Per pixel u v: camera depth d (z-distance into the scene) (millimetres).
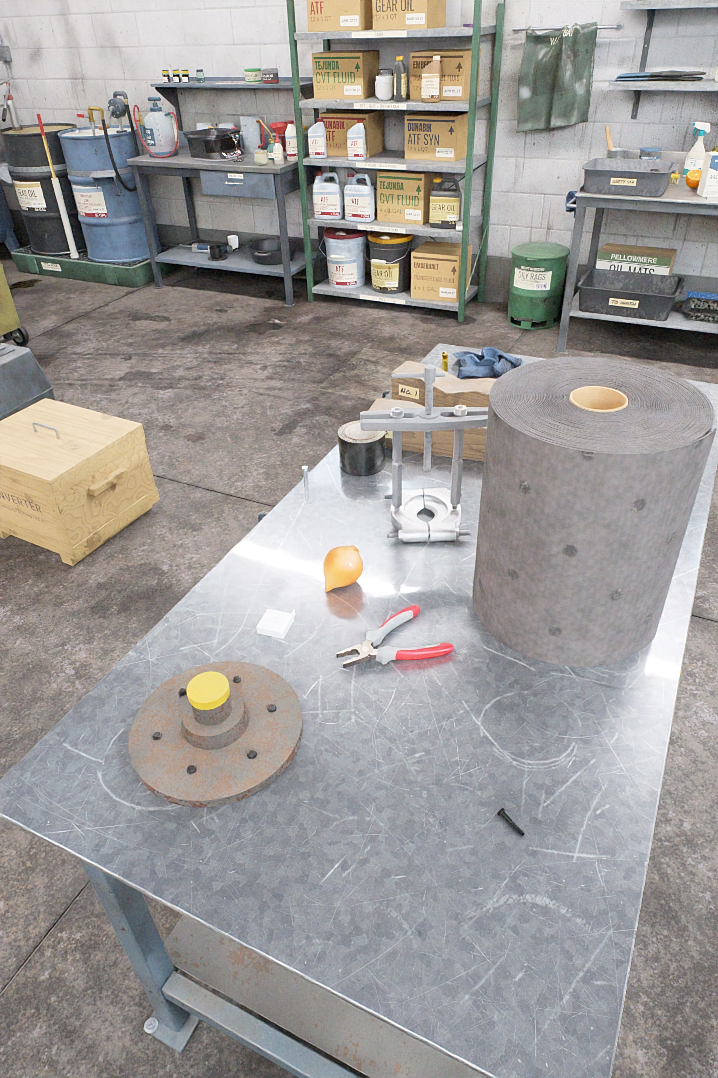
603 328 4623
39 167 5474
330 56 4391
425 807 971
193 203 5735
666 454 936
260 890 887
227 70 5025
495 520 1109
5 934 1696
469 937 835
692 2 3563
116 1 5102
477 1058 739
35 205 5640
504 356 2042
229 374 4240
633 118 4131
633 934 831
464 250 4528
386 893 879
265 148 5185
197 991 1386
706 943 1629
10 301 4454
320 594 1328
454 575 1359
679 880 1746
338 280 5101
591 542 1015
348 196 4719
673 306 4222
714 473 1613
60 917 1727
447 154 4404
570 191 4079
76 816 977
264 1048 1306
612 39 3984
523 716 1088
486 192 4677
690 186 3805
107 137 4987
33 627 2544
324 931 845
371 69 4460
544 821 948
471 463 1683
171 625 1274
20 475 2625
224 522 3023
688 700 2186
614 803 966
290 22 4238
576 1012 770
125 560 2836
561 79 4074
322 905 870
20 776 1032
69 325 4997
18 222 6668
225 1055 1486
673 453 939
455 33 3903
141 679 1174
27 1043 1515
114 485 2840
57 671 2370
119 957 1646
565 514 1002
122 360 4464
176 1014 1483
